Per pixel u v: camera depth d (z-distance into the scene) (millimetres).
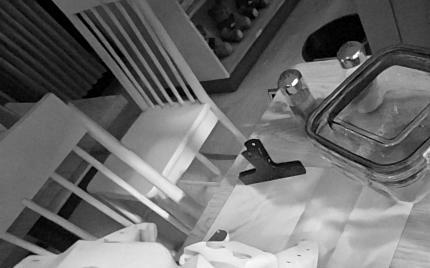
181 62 1193
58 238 1110
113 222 2061
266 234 453
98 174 1385
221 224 496
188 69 1217
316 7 2363
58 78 2747
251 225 471
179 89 2439
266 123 570
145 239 160
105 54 1319
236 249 113
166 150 1254
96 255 94
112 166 1367
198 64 2119
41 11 2661
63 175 824
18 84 2554
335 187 444
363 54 425
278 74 2121
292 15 2442
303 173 477
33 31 2651
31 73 2645
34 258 104
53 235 1097
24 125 619
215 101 2264
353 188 433
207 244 113
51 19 2689
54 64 2715
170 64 1228
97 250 97
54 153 659
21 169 627
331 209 431
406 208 389
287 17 2452
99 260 92
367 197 418
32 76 2664
